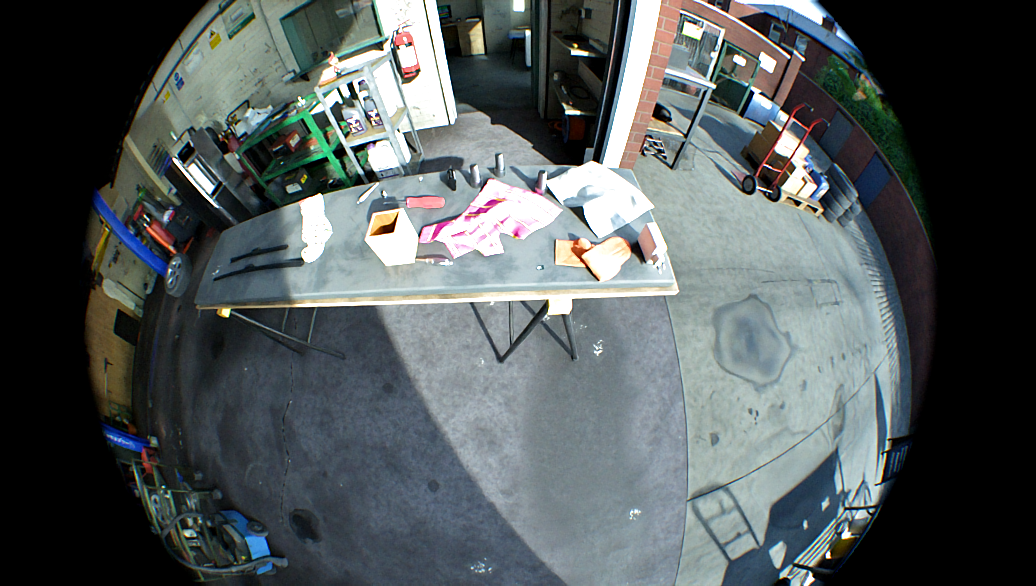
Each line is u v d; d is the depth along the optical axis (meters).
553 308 0.531
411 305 1.316
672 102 2.409
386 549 0.771
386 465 0.976
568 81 1.491
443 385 1.139
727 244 1.409
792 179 1.365
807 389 0.917
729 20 1.254
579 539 0.800
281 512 0.776
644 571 0.660
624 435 1.001
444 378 1.153
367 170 1.868
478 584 0.699
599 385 1.107
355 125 1.175
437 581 0.699
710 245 1.406
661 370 1.112
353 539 0.776
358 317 1.299
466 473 0.967
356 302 0.536
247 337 1.266
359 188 0.662
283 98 1.359
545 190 0.583
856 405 0.681
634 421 1.024
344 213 0.621
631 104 1.058
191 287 1.552
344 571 0.659
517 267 0.517
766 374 1.024
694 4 1.300
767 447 0.837
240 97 1.075
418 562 0.750
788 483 0.676
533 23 1.422
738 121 2.421
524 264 0.519
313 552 0.685
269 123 1.136
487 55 3.296
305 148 1.390
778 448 0.813
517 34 2.682
